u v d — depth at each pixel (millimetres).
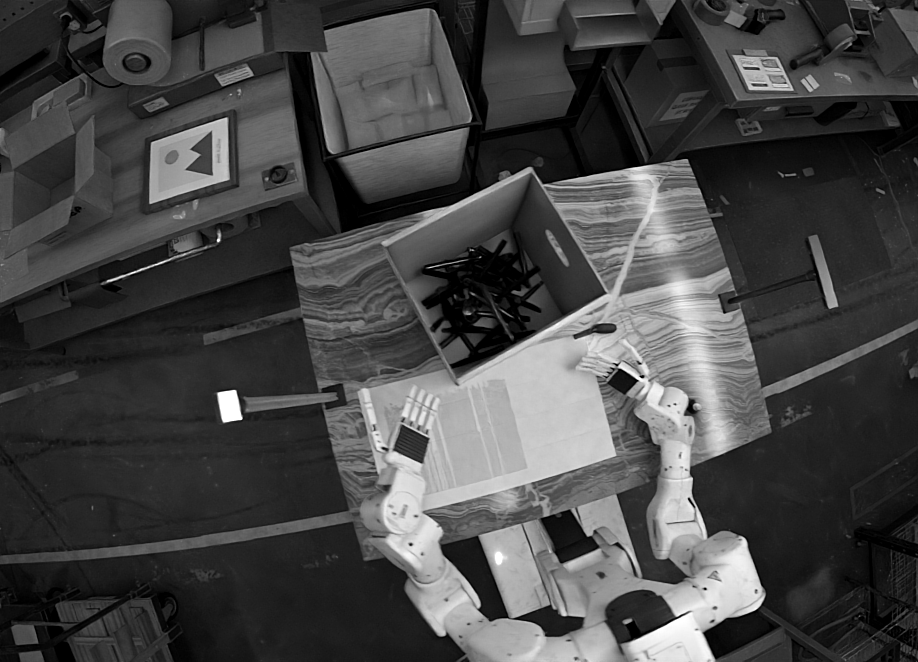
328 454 1802
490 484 1096
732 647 1664
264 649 1680
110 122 1086
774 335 1865
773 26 1093
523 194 942
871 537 1597
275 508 1770
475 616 828
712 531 1748
